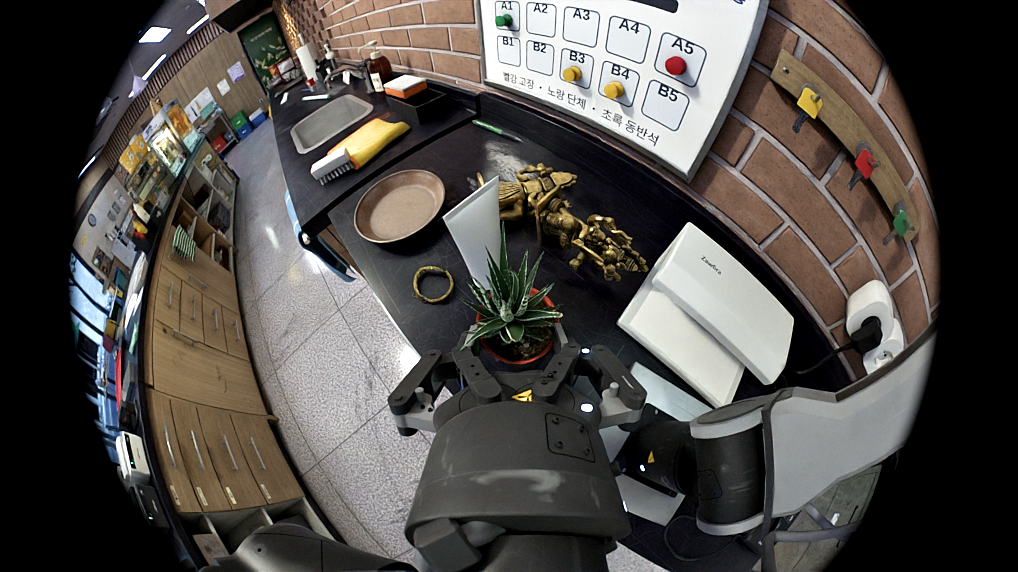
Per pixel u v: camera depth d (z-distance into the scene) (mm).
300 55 793
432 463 69
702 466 103
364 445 938
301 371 1099
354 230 371
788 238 203
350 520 733
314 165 409
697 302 207
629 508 175
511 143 455
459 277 323
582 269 322
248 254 1525
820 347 186
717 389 222
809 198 153
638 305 280
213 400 576
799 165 148
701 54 157
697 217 298
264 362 1110
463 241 220
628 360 264
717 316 197
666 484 136
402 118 539
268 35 1475
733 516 65
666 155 284
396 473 883
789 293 223
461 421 81
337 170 443
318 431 951
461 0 309
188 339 596
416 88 500
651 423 212
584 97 315
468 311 301
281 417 963
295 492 656
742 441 85
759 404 92
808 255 183
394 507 797
